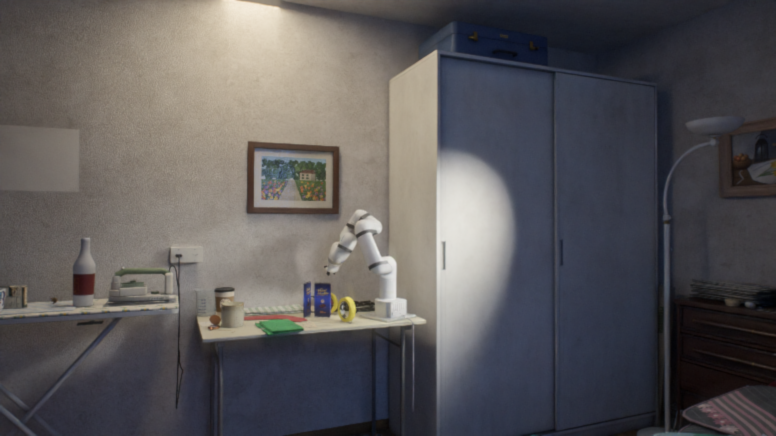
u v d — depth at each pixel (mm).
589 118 2825
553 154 2752
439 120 2446
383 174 2979
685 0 2742
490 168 2590
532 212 2692
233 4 2654
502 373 2605
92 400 2382
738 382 2301
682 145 3028
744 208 2698
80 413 2363
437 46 2729
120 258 2435
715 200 2842
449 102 2500
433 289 2460
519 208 2659
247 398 2660
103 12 2418
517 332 2645
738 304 2345
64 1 2356
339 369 2859
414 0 2748
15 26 2280
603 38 3311
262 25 2712
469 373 2528
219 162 2618
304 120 2796
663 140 3146
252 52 2690
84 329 2373
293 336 2759
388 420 2965
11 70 2273
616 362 2884
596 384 2824
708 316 2432
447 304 2483
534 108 2705
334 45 2869
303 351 2780
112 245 2422
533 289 2689
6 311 1970
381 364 2960
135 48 2470
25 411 2102
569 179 2764
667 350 2774
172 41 2536
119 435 2425
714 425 1557
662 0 2742
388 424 2965
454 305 2498
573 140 2778
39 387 2301
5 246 2257
